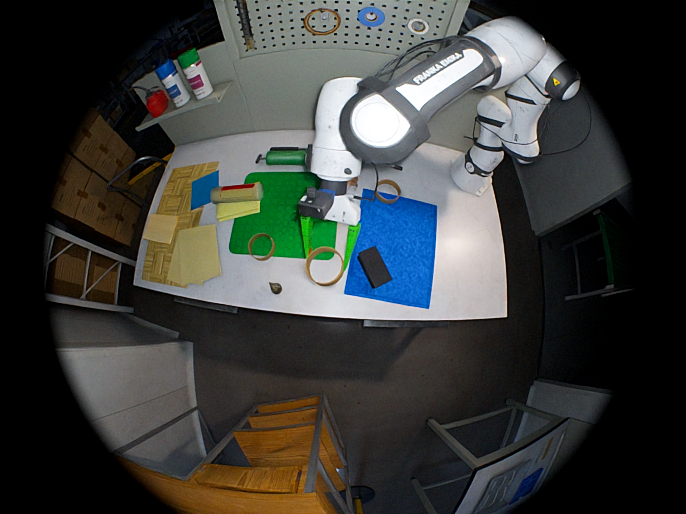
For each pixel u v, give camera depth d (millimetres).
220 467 431
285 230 690
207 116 639
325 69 497
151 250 657
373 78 194
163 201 704
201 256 653
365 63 466
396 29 325
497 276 691
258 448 744
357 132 222
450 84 170
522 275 1488
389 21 300
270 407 1161
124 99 1856
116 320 1008
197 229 669
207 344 1284
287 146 768
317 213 335
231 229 688
